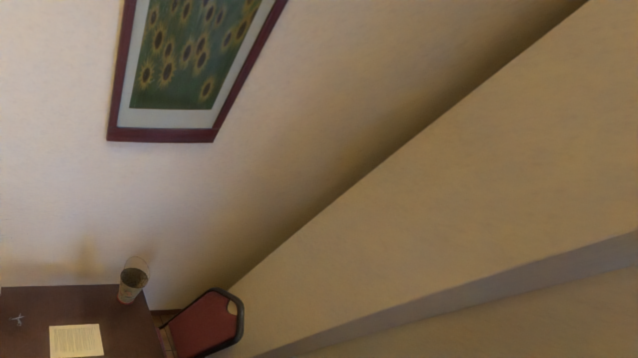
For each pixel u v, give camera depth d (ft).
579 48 2.121
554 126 2.130
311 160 3.119
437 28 2.412
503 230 2.221
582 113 2.074
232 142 2.760
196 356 3.667
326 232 3.180
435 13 2.335
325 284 3.194
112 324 3.402
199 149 2.766
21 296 3.538
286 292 3.671
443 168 2.459
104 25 1.949
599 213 2.000
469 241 2.329
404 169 2.644
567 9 2.580
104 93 2.245
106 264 4.422
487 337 2.892
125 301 3.563
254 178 3.191
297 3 2.069
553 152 2.119
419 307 2.782
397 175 2.678
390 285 2.688
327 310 3.184
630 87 1.993
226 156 2.882
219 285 5.583
